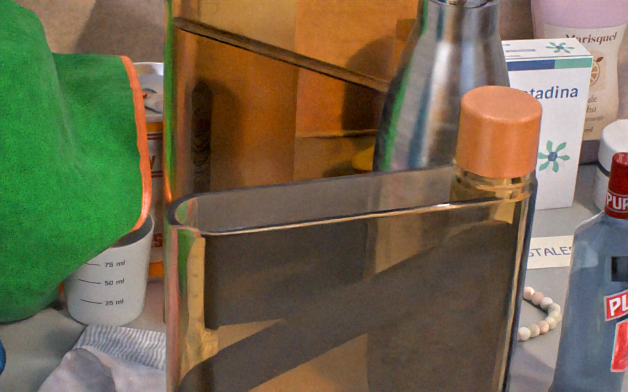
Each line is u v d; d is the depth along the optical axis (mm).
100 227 818
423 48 723
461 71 718
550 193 1003
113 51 1032
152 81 908
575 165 997
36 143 804
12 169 799
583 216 1004
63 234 810
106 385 795
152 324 871
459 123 583
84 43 1026
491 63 724
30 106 804
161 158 870
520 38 1079
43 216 805
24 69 802
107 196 827
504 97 586
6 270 818
